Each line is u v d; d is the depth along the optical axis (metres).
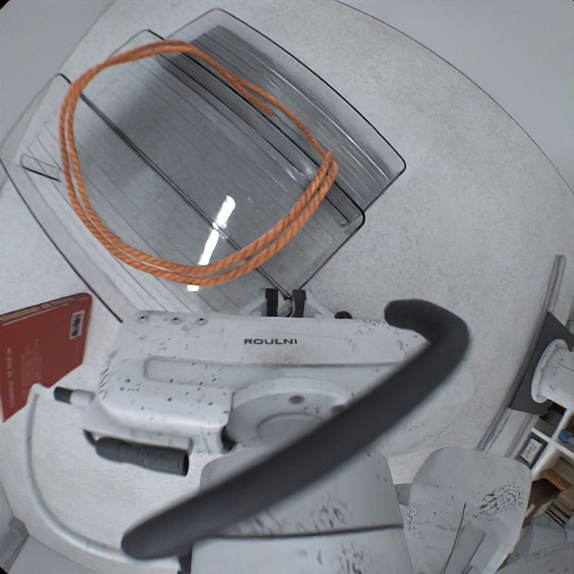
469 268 0.316
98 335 0.263
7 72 0.126
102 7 0.187
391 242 0.296
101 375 0.106
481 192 0.306
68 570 0.260
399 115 0.278
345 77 0.264
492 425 0.363
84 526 0.289
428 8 0.197
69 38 0.180
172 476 0.296
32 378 0.162
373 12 0.245
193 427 0.097
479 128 0.295
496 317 0.334
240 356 0.129
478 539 0.087
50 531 0.280
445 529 0.101
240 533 0.051
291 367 0.129
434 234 0.302
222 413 0.101
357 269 0.294
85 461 0.277
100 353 0.265
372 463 0.074
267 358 0.130
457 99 0.286
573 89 0.164
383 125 0.278
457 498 0.094
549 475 0.536
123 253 0.187
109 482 0.285
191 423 0.097
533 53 0.165
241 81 0.241
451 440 0.353
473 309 0.325
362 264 0.294
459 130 0.291
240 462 0.071
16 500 0.261
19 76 0.148
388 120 0.278
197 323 0.146
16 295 0.238
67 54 0.198
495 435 0.347
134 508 0.296
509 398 0.355
